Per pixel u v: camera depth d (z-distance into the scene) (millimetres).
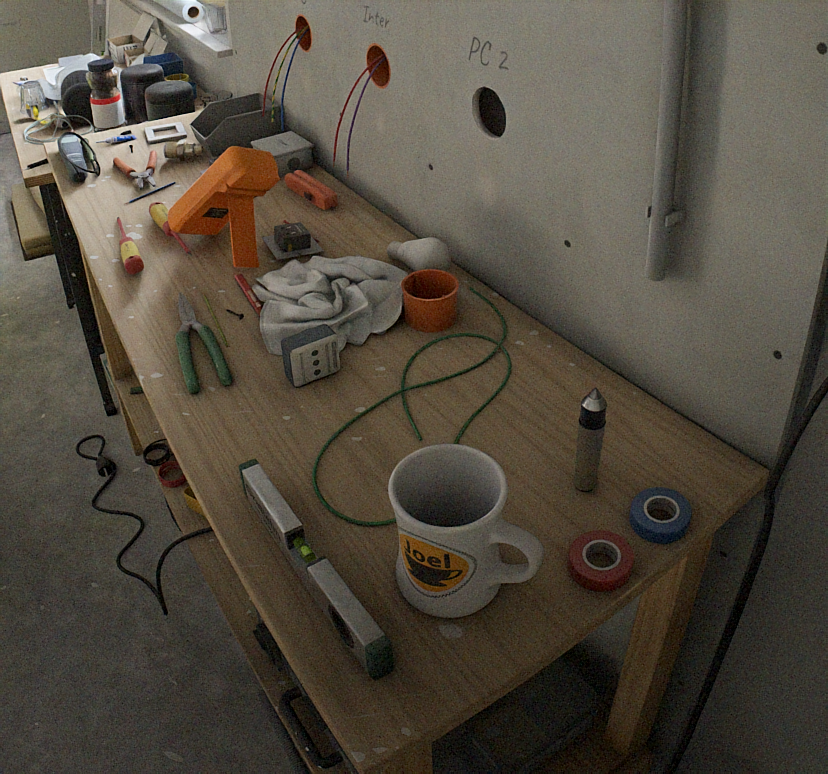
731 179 610
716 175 624
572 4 750
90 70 1719
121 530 1383
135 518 1419
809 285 550
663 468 611
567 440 663
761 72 572
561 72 779
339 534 562
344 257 989
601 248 762
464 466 524
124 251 1008
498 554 496
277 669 861
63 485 1499
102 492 1490
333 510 585
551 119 803
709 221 635
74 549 1317
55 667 1031
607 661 829
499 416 705
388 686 417
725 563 644
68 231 1829
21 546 1306
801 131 546
